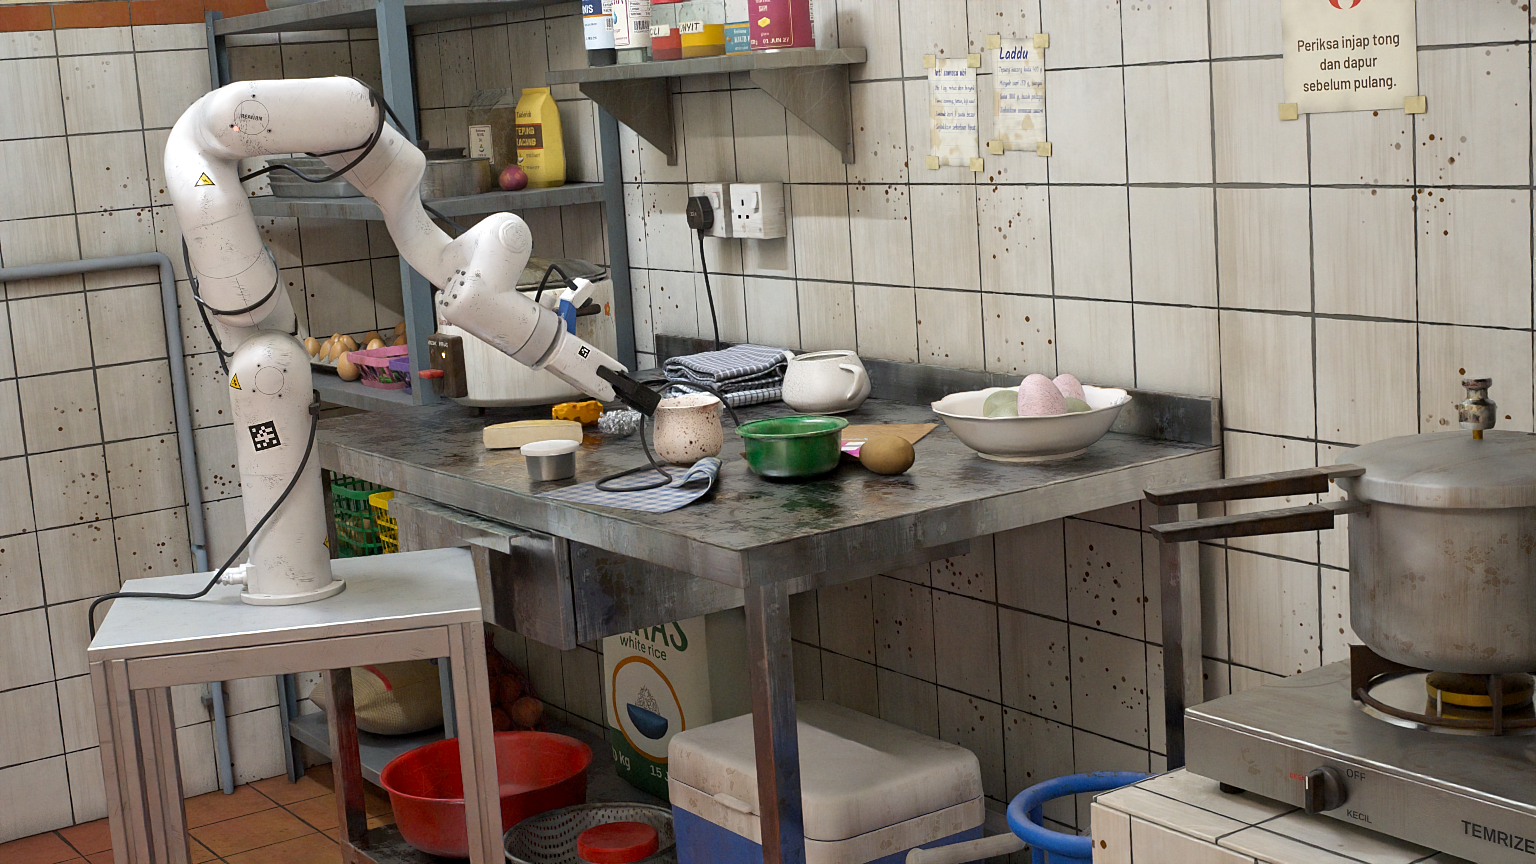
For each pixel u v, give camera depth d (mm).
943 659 3160
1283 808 1864
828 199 3226
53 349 4065
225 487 4287
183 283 4195
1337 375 2449
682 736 2720
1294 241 2472
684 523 2372
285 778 4395
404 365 3669
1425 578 1779
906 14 3003
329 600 2504
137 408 4169
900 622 3236
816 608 3422
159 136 4138
